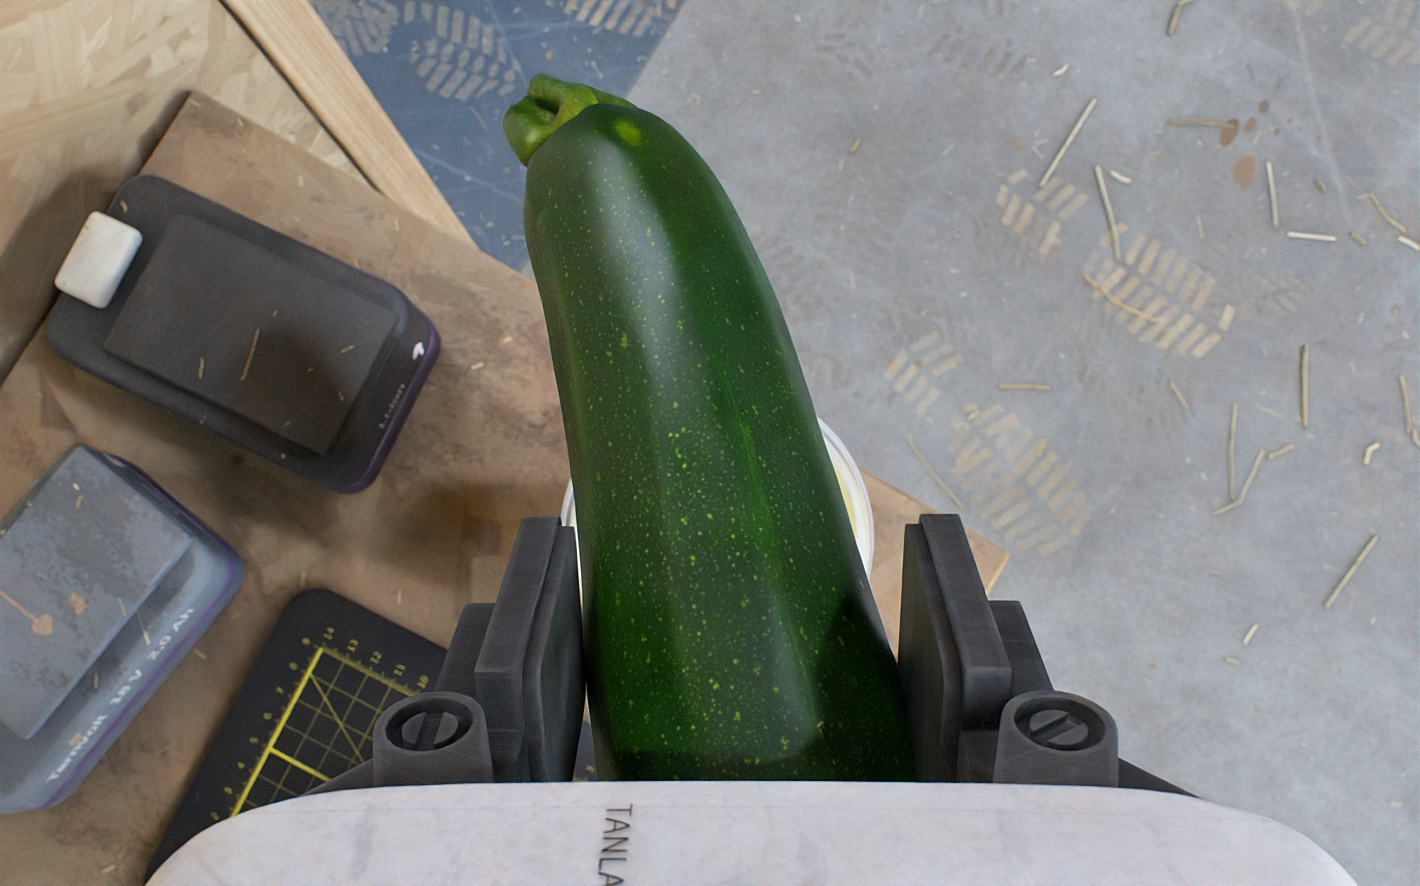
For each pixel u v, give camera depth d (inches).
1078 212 53.91
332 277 17.93
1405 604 50.85
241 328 17.48
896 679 7.14
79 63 18.52
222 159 20.46
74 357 18.00
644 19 56.25
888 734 6.79
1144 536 51.81
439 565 19.31
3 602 17.76
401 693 18.94
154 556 17.74
